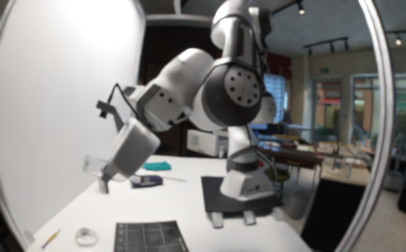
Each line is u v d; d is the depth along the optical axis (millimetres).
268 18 416
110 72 716
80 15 369
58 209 322
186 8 2441
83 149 527
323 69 3518
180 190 658
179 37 3189
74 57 412
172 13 2614
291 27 2570
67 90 408
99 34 536
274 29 2839
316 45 3000
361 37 1785
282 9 2015
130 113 1067
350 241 143
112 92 263
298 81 4109
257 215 481
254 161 565
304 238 845
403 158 1156
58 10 252
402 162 1146
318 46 3013
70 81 418
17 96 191
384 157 128
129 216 426
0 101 134
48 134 326
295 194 1496
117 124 258
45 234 201
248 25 296
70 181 421
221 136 1683
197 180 777
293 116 4333
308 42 2989
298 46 3369
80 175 491
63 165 393
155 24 3044
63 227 267
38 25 200
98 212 401
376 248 413
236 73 224
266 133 4003
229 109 219
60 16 273
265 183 566
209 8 2416
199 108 274
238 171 556
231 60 230
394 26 780
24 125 225
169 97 273
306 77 3932
